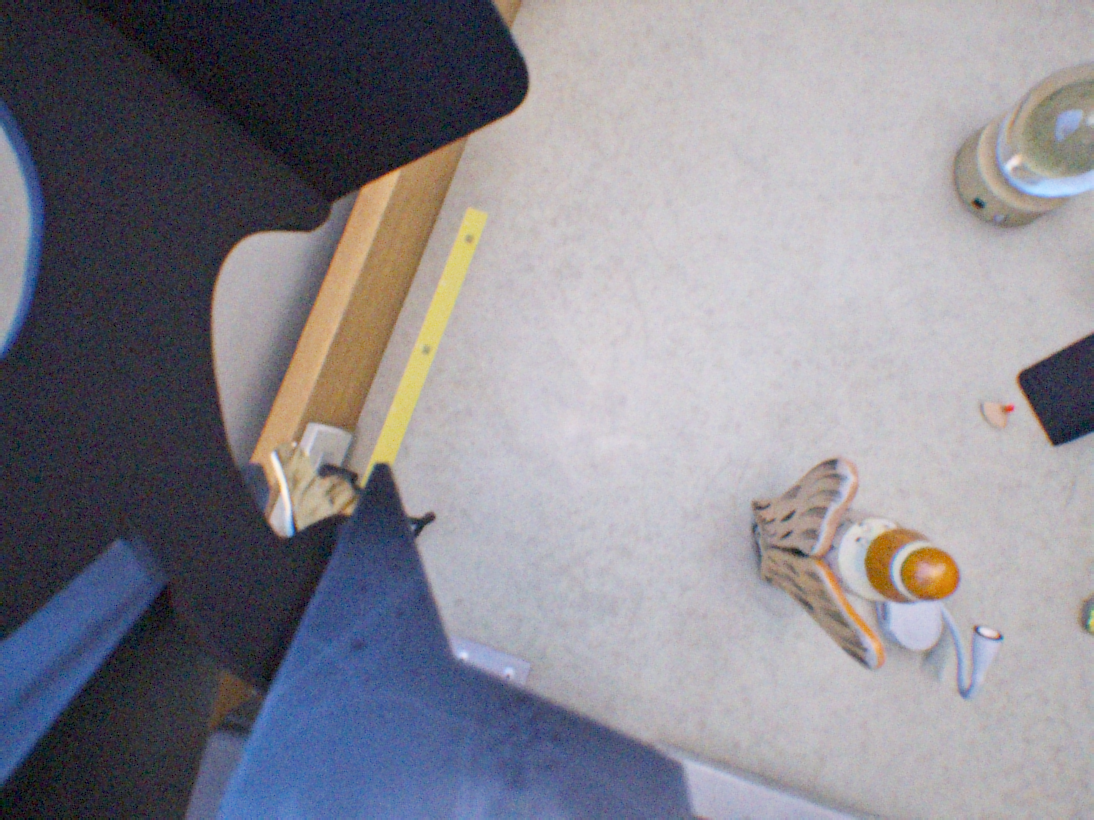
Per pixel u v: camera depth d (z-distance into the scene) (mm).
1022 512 426
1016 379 435
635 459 426
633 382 431
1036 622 419
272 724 52
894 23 461
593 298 437
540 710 54
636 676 412
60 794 52
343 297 343
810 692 412
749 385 432
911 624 402
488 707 54
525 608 415
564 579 417
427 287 436
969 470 428
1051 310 441
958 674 383
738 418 430
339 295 343
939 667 415
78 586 67
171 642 69
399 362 430
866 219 445
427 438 425
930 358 436
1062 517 426
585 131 449
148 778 65
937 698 413
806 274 441
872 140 451
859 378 434
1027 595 421
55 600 65
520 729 52
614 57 455
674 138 449
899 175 449
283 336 346
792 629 416
